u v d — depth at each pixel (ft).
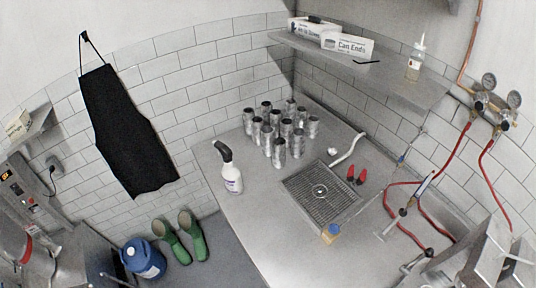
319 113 4.060
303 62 4.121
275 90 4.539
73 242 2.677
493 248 0.845
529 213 1.044
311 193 2.915
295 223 2.580
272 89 4.476
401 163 2.436
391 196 2.802
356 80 3.166
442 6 1.548
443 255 1.543
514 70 1.073
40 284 1.524
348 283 1.927
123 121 2.788
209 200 5.322
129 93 2.785
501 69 1.220
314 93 4.216
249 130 3.756
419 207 2.488
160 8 2.382
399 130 2.784
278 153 3.024
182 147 3.957
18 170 1.480
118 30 2.182
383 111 2.931
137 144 3.129
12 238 1.135
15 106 1.420
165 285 3.965
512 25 0.903
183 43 2.901
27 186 1.631
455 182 2.131
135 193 3.625
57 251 2.335
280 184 2.869
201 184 4.825
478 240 1.041
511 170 1.329
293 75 4.585
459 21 1.457
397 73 2.085
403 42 2.211
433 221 2.378
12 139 1.281
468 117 1.774
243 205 2.790
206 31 3.002
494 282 0.635
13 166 1.365
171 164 3.779
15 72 1.238
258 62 3.898
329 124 3.922
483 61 1.391
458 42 1.579
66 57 1.833
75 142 2.493
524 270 0.503
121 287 3.616
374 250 2.208
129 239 4.334
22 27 1.045
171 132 3.635
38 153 2.012
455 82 1.799
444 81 1.916
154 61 2.780
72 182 2.711
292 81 4.670
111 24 2.068
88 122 2.528
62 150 2.361
